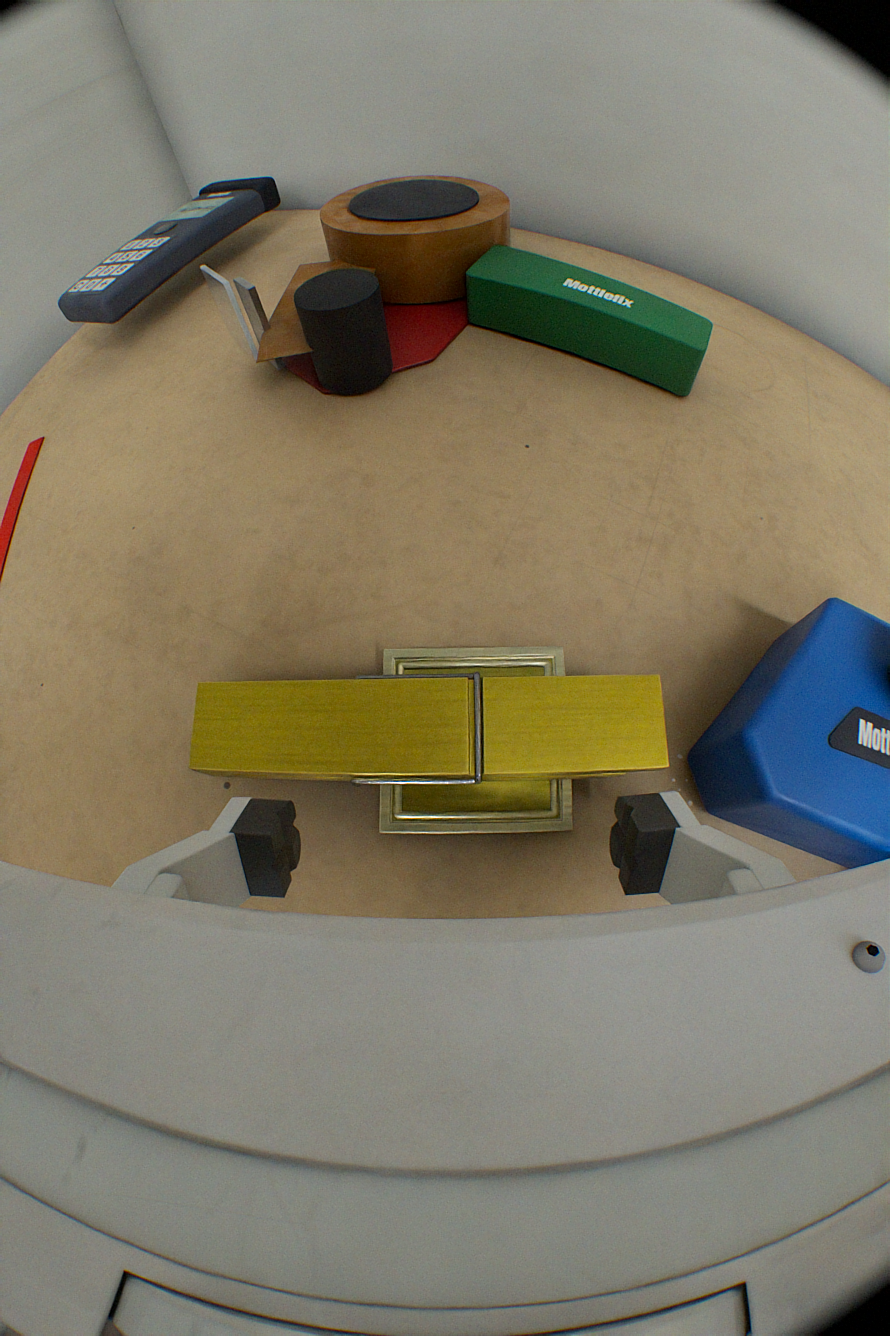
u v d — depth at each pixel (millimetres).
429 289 235
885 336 186
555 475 206
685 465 202
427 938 64
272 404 238
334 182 296
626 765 139
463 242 207
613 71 127
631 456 206
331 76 188
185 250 245
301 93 207
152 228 251
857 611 128
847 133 74
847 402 208
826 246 163
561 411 217
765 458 200
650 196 211
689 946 56
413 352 235
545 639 186
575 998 52
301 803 178
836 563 180
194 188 325
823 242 162
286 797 179
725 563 186
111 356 280
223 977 57
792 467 197
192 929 65
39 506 242
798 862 149
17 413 281
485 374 229
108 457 244
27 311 279
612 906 156
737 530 190
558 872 162
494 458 212
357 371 213
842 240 150
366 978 58
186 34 137
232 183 255
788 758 119
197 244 249
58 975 54
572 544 196
